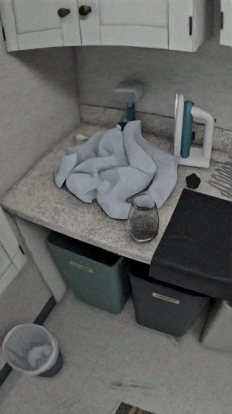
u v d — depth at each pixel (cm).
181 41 53.2
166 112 111.2
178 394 113.8
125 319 150.7
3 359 119.7
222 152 107.6
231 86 89.5
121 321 150.0
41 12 61.5
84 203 91.0
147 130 119.4
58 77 106.2
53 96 107.7
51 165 108.0
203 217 82.8
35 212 89.5
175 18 49.6
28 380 123.3
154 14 51.5
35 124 103.5
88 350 137.6
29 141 103.5
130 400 114.1
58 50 99.4
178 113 88.8
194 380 118.6
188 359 128.5
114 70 107.5
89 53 106.1
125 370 127.6
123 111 118.0
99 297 141.4
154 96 108.4
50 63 98.3
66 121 122.2
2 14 64.8
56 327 148.7
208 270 68.8
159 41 55.6
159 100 108.7
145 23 54.2
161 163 98.2
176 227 80.8
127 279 138.5
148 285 105.2
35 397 115.6
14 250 87.7
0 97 82.0
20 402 112.5
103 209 88.4
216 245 74.7
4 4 61.8
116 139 102.8
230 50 79.7
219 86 92.0
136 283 108.3
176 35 52.7
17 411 108.0
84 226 83.8
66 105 118.2
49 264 139.1
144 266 131.4
